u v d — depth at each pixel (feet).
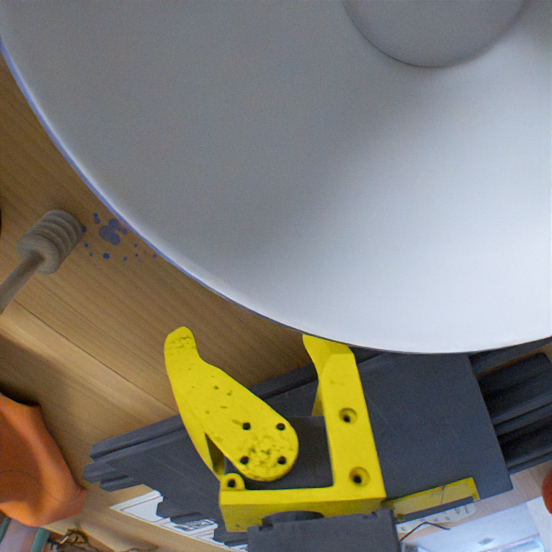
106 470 0.803
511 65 0.366
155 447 0.690
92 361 0.726
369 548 0.228
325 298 0.355
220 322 0.663
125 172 0.267
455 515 1.266
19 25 0.194
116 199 0.257
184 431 0.674
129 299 0.630
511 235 0.398
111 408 0.823
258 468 0.262
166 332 0.677
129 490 1.099
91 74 0.247
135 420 0.851
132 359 0.721
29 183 0.501
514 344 0.349
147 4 0.273
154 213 0.280
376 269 0.393
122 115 0.272
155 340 0.689
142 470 0.752
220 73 0.326
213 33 0.310
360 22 0.373
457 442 0.703
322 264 0.376
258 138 0.359
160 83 0.299
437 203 0.407
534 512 1.927
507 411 0.682
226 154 0.346
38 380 0.766
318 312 0.343
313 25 0.345
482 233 0.405
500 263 0.394
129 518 1.258
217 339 0.688
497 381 0.735
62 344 0.697
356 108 0.386
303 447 0.295
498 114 0.388
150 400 0.802
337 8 0.343
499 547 10.178
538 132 0.379
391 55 0.392
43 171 0.491
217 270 0.306
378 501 0.263
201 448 0.344
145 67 0.287
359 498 0.255
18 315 0.652
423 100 0.389
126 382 0.765
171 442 0.678
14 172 0.490
